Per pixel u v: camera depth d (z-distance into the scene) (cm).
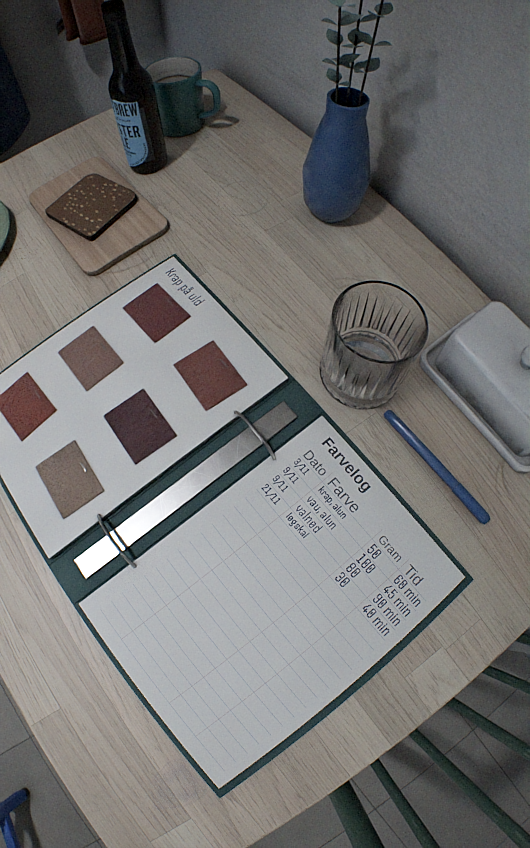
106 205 53.2
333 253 52.6
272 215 54.7
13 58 63.7
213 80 66.0
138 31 72.6
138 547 41.1
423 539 40.8
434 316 49.8
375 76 45.3
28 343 48.6
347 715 36.3
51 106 75.9
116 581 39.5
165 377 46.0
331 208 50.4
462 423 45.5
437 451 44.5
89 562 40.2
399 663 37.8
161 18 72.4
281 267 51.8
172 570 39.9
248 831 32.7
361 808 44.0
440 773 94.0
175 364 46.3
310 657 37.4
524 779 92.3
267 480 42.7
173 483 43.1
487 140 39.3
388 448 44.6
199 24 64.7
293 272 51.6
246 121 61.7
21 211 55.9
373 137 52.3
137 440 43.6
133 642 37.7
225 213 54.8
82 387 45.7
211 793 33.9
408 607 38.8
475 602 39.5
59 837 87.7
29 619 38.8
